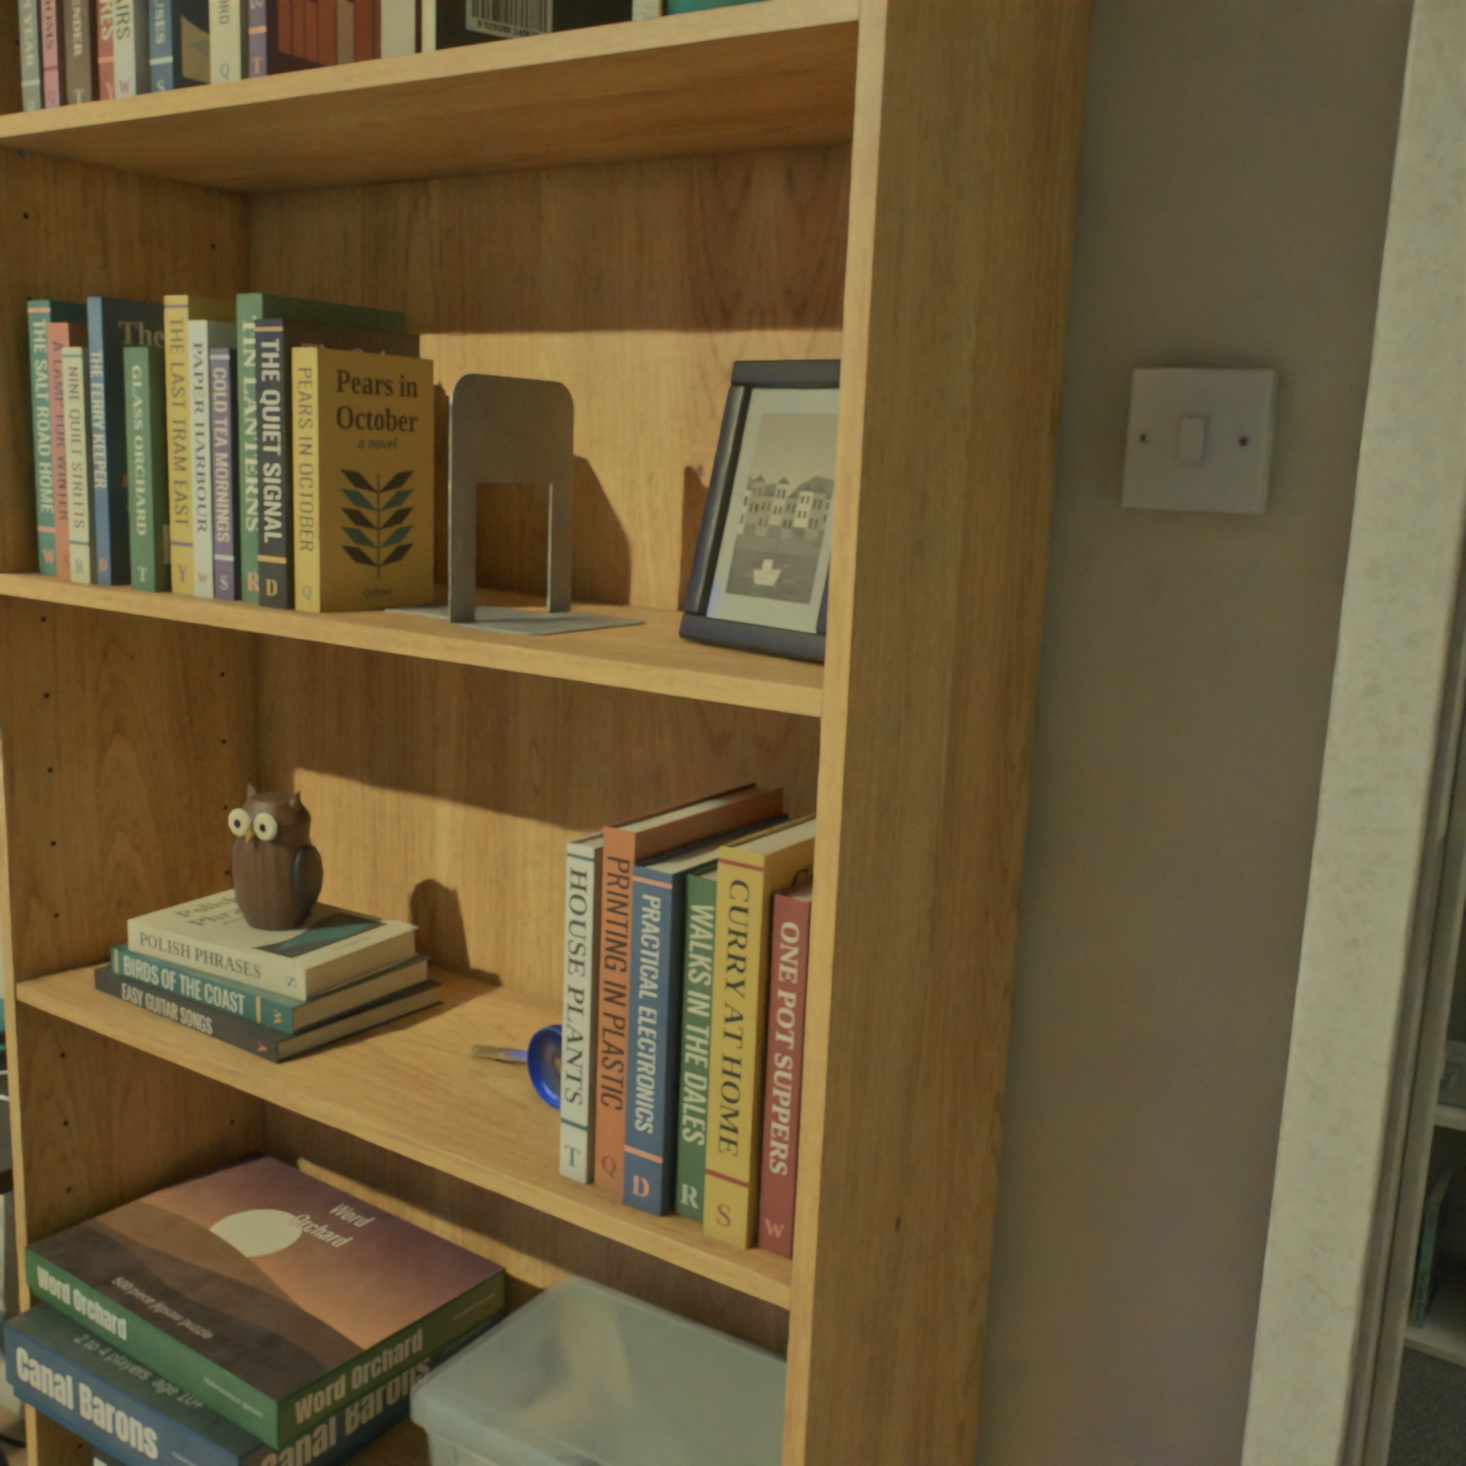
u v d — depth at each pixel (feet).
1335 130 2.859
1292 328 2.948
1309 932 3.037
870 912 2.750
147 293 4.213
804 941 2.783
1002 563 3.031
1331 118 2.860
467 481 3.258
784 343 3.509
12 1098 4.244
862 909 2.721
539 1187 3.144
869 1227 2.937
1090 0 3.010
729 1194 2.929
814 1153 2.729
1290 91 2.893
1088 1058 3.394
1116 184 3.100
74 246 4.013
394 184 4.120
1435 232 2.744
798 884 2.874
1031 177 2.893
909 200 2.504
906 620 2.709
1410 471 2.820
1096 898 3.333
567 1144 3.176
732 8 2.518
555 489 3.503
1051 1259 3.514
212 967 3.921
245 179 4.158
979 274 2.762
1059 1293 3.514
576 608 3.723
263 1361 3.767
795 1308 2.800
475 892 4.309
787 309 3.493
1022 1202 3.536
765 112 3.073
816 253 3.432
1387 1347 3.236
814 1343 2.804
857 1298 2.936
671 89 2.910
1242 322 2.999
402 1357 3.947
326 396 3.334
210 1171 4.720
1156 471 3.052
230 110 3.270
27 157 3.853
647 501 3.788
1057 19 2.892
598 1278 4.242
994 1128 3.435
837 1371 2.906
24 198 3.882
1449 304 2.747
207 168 4.009
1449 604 2.816
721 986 2.872
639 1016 2.998
